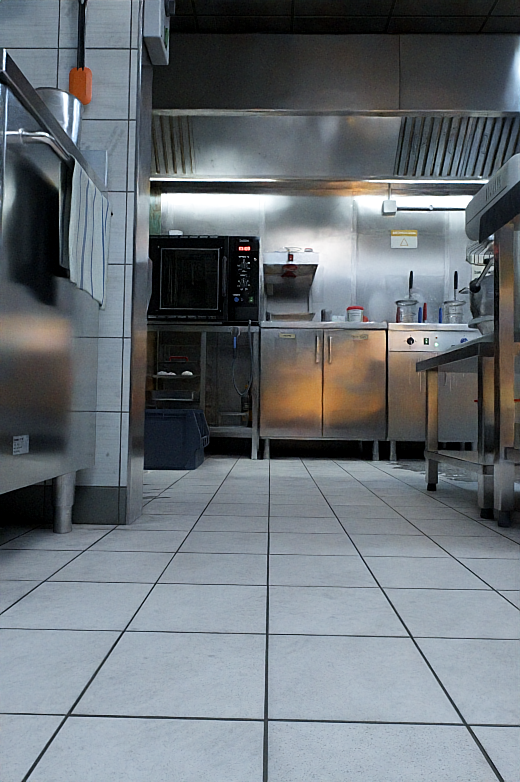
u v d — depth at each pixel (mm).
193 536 1264
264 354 3295
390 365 3280
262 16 3203
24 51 1428
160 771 442
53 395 1090
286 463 3060
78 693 562
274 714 528
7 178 889
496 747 481
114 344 1394
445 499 1863
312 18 3207
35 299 1000
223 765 451
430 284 4006
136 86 1421
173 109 3006
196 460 2714
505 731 505
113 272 1401
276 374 3289
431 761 460
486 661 648
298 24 3258
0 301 871
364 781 434
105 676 598
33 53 1428
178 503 1705
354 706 544
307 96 2995
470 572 1010
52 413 1086
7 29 1432
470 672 620
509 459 1382
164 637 702
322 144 3773
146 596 860
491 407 1536
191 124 3709
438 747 479
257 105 2997
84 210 1090
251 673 609
